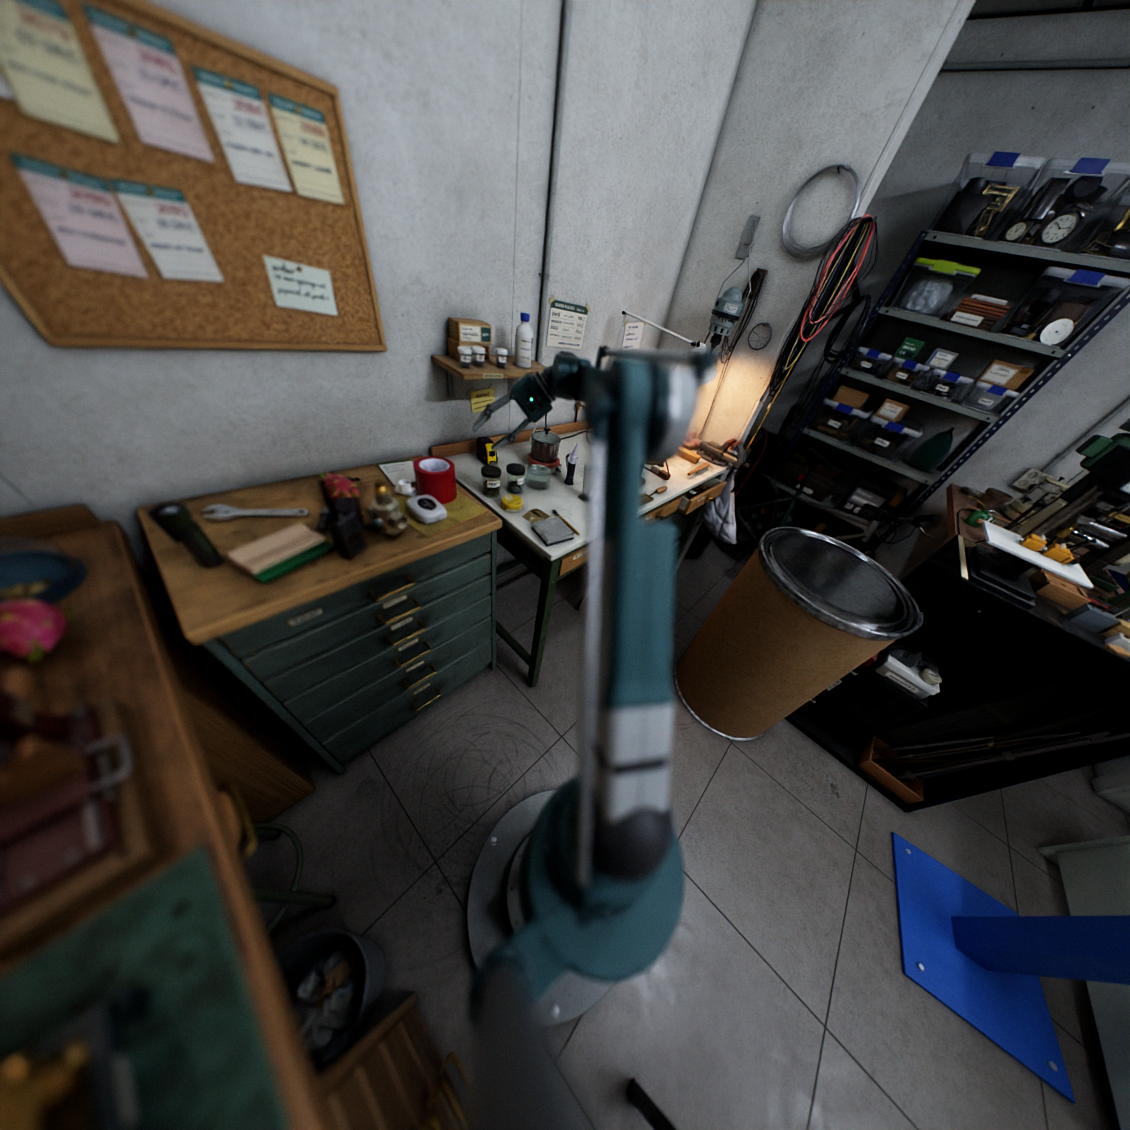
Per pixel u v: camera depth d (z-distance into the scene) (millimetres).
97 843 382
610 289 1413
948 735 1485
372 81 691
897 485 2431
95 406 676
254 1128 314
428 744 1370
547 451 1296
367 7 639
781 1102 919
